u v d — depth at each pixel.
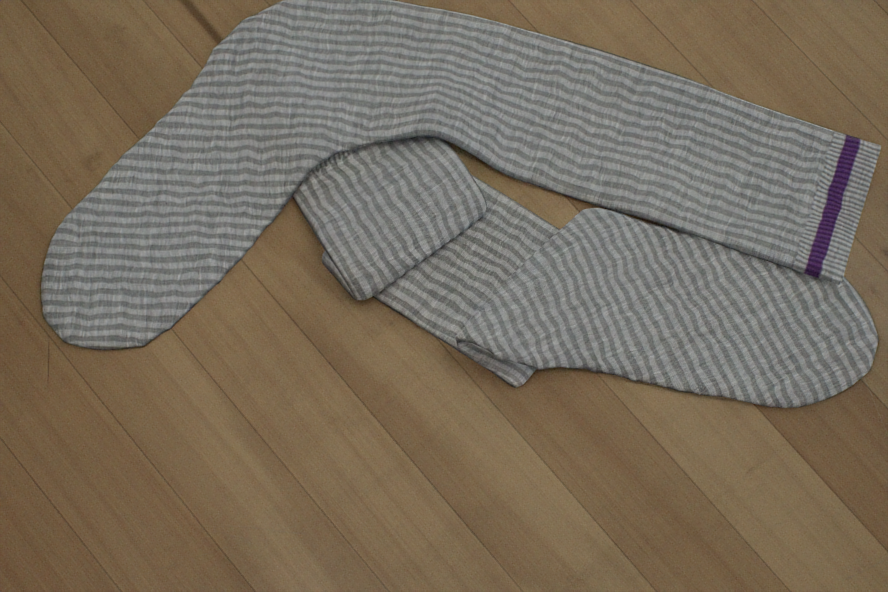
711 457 0.681
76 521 0.674
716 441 0.683
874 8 0.732
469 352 0.682
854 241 0.705
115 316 0.691
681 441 0.683
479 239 0.699
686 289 0.694
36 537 0.672
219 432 0.683
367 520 0.674
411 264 0.687
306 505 0.676
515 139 0.710
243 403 0.687
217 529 0.673
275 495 0.677
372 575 0.669
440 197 0.685
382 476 0.679
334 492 0.677
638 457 0.681
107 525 0.674
